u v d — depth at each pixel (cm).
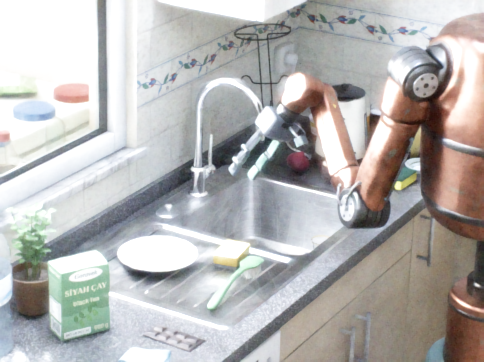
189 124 407.0
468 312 353.2
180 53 394.6
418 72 323.9
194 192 398.9
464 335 356.1
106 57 373.6
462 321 355.4
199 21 399.4
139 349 317.5
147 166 392.4
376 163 338.1
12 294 343.7
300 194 407.3
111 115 379.1
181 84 398.4
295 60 443.2
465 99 324.7
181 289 349.1
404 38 435.6
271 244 415.0
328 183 411.1
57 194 356.3
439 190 338.0
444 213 338.8
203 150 417.2
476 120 324.3
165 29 385.1
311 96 360.4
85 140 373.6
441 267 441.6
